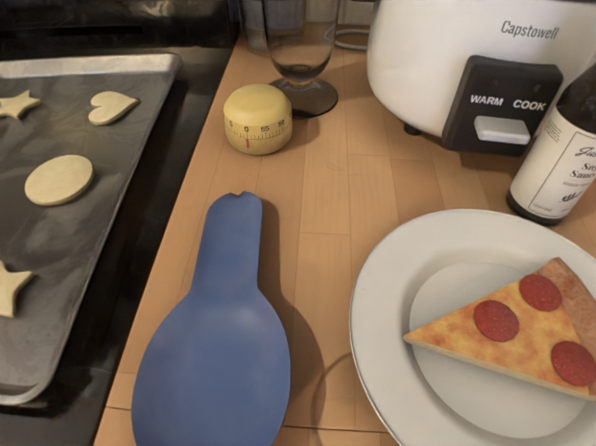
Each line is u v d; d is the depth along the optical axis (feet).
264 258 0.952
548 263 0.840
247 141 1.151
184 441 0.661
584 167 0.827
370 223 1.024
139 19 1.645
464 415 0.693
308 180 1.133
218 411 0.695
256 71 1.556
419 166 1.172
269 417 0.656
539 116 0.927
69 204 1.093
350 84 1.486
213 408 0.701
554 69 0.857
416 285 0.867
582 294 0.775
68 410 0.728
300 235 0.999
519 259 0.899
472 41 0.877
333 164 1.178
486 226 0.945
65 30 1.695
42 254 0.975
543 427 0.672
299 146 1.236
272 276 0.918
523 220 0.952
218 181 1.132
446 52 0.929
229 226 0.993
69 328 0.772
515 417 0.687
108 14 1.632
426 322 0.821
